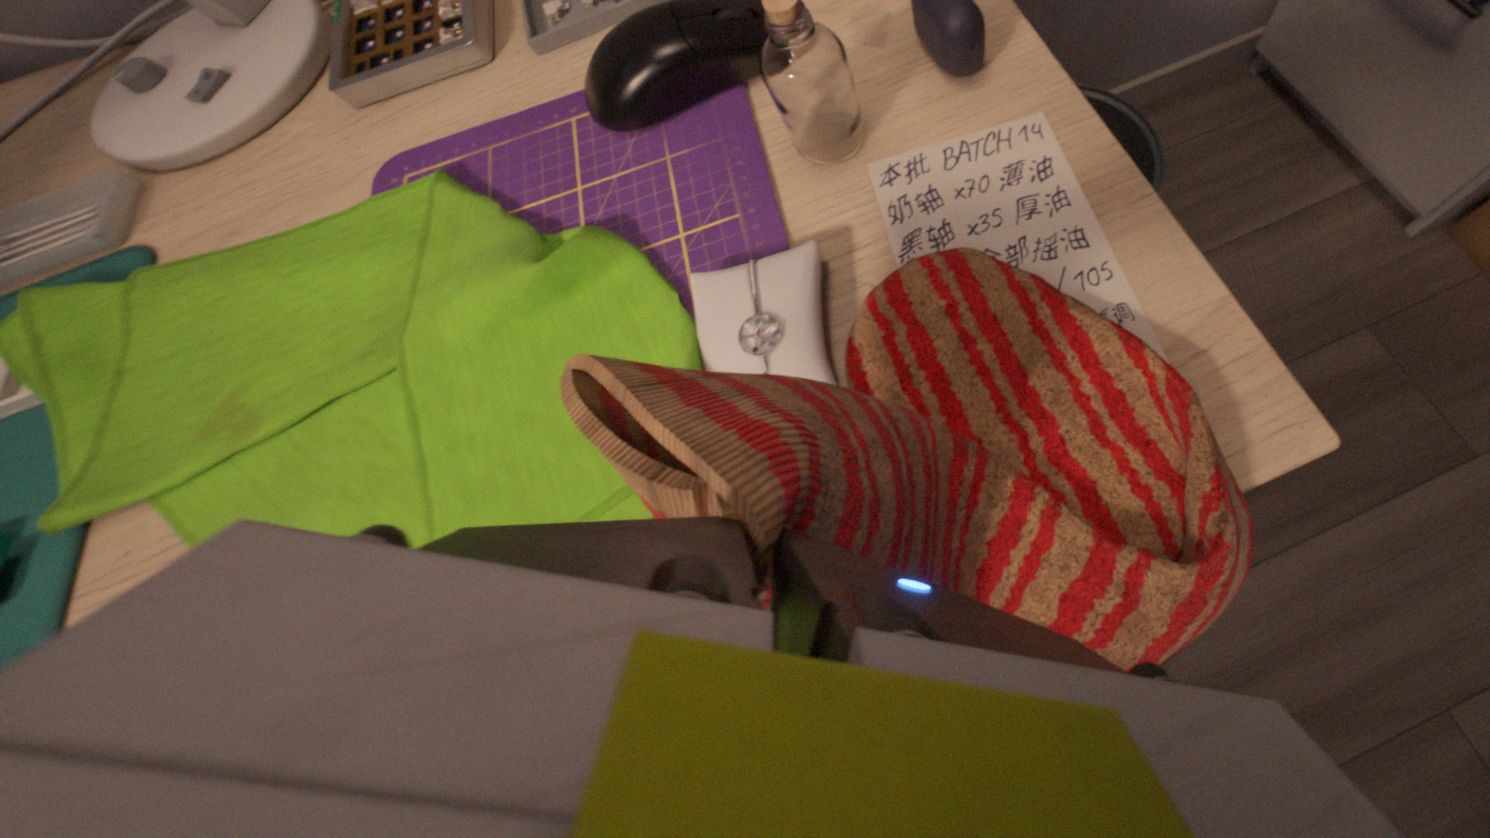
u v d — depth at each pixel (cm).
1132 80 112.9
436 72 40.5
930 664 5.4
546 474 27.2
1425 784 70.4
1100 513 23.1
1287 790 5.1
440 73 40.7
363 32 42.0
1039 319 27.2
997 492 22.9
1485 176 85.1
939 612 7.6
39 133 44.3
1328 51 98.9
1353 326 95.0
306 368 31.5
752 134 35.1
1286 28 105.1
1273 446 24.4
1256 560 82.5
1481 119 80.8
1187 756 5.2
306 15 43.8
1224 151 112.2
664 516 13.0
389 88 40.4
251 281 34.2
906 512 17.2
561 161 36.1
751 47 35.6
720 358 26.2
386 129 39.7
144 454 30.4
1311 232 102.9
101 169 41.5
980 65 34.2
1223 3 104.2
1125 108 89.0
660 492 12.7
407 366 30.0
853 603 7.5
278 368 31.9
